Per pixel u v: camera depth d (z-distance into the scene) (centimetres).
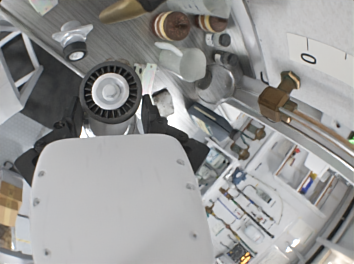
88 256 5.4
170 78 57.2
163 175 9.4
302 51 12.9
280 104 15.9
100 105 14.7
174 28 40.0
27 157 9.8
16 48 70.3
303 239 151.7
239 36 55.8
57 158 8.8
